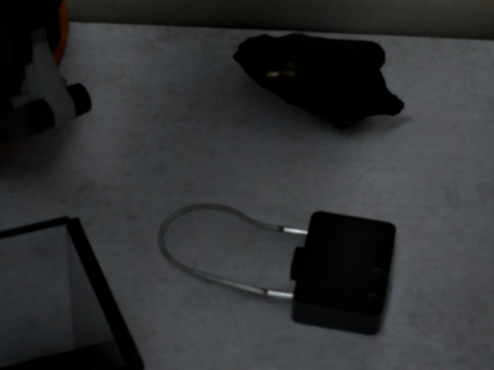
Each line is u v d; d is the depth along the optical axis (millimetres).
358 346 535
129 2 706
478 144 643
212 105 656
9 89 546
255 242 581
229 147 631
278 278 564
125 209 593
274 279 563
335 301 538
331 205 603
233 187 609
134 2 706
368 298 540
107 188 603
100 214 589
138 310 544
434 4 707
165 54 688
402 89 675
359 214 599
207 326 540
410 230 592
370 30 717
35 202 593
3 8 468
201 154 626
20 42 484
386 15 711
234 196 604
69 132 633
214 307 548
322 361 528
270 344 534
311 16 711
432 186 616
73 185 604
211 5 707
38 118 489
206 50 692
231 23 714
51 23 489
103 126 638
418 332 543
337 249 562
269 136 639
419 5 707
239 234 584
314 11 709
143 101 656
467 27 716
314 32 712
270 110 655
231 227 588
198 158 624
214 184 610
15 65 496
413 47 705
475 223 597
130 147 627
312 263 554
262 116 651
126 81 668
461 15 711
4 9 469
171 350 528
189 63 683
